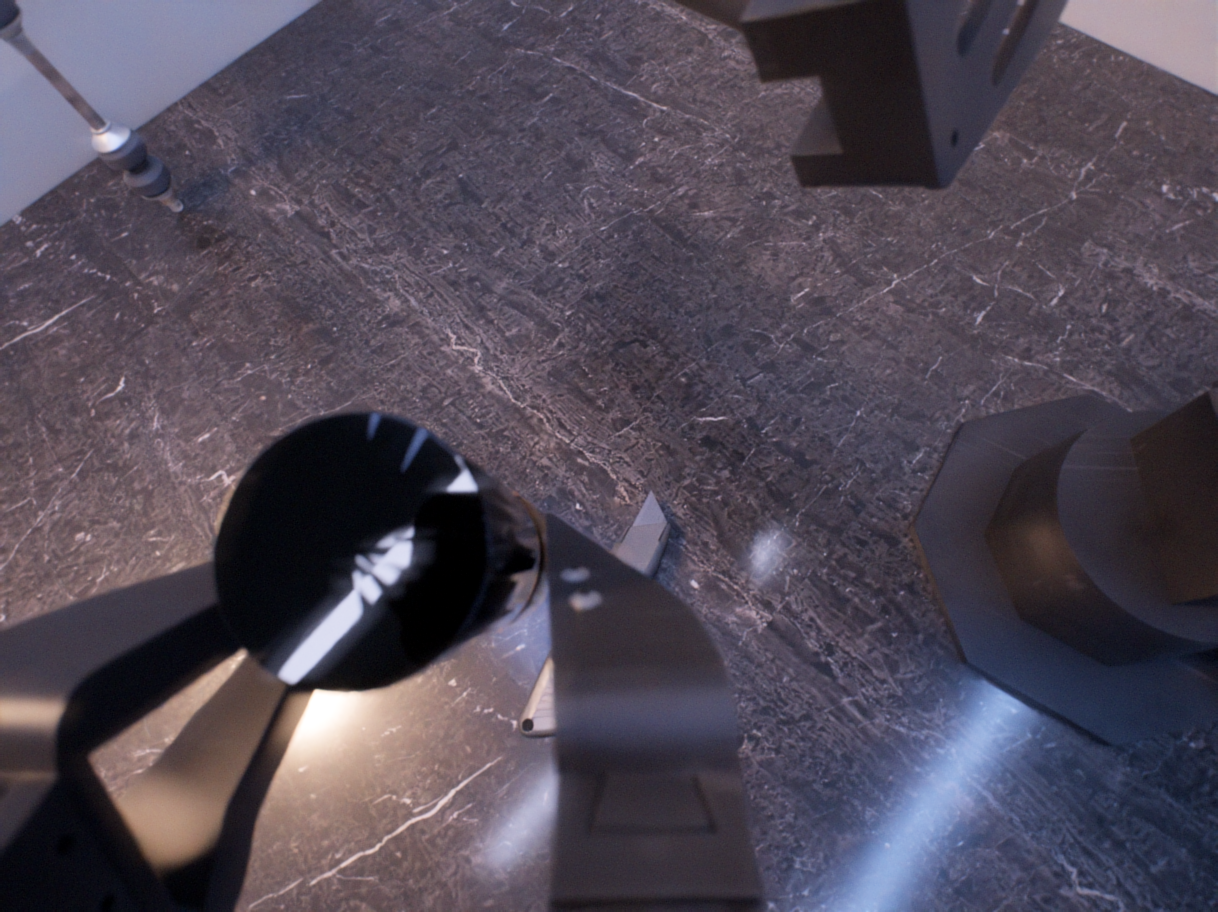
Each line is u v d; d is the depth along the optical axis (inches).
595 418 18.56
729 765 2.72
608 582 3.89
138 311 21.24
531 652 16.32
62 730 2.69
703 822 2.54
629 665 2.87
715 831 2.51
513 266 20.73
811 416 18.08
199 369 20.21
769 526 17.04
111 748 16.22
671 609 3.46
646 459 17.98
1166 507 12.75
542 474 18.05
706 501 17.41
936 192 20.56
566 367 19.24
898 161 4.14
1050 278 19.11
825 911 13.87
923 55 3.54
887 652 15.69
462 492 3.37
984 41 4.12
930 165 4.04
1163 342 18.10
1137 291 18.74
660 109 22.74
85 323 21.23
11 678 2.77
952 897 13.78
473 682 16.16
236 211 22.51
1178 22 20.55
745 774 14.96
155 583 3.85
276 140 23.64
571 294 20.17
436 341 19.91
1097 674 14.81
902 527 16.76
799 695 15.49
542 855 14.66
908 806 14.47
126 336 20.90
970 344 18.52
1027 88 21.87
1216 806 14.00
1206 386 17.53
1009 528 15.01
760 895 2.31
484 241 21.19
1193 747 14.44
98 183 23.56
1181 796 14.12
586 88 23.39
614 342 19.42
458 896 14.49
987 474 16.72
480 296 20.40
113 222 22.79
